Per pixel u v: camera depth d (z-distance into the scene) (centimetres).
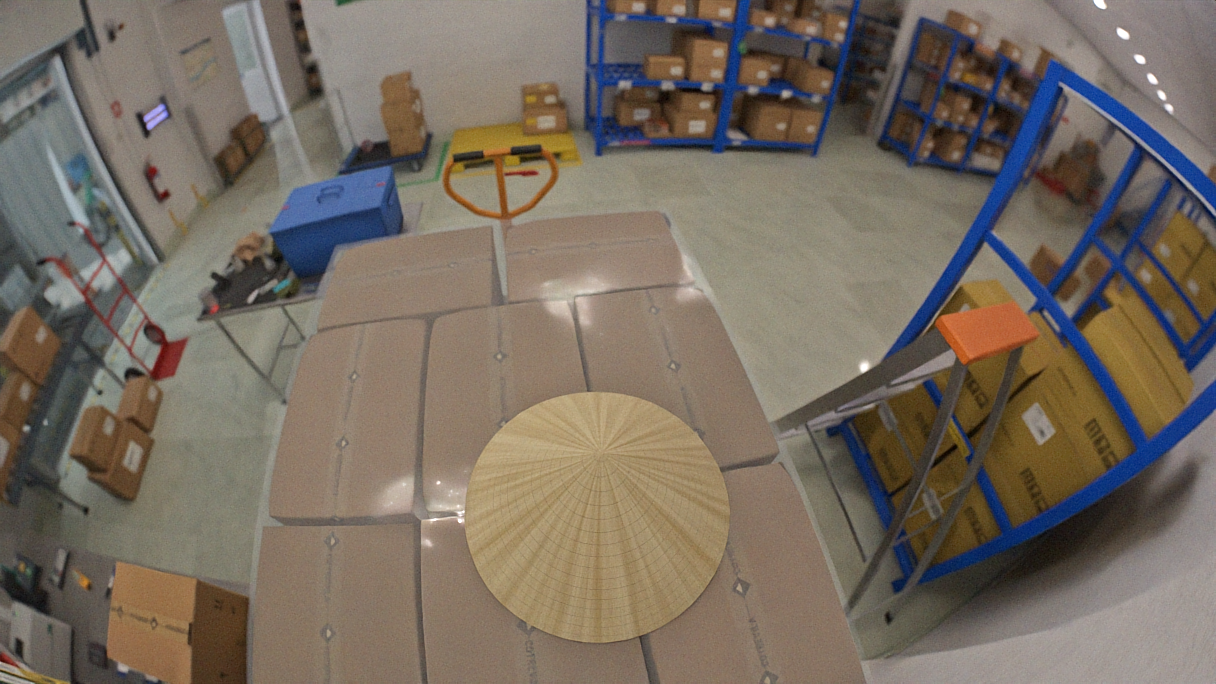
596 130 366.8
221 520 147.9
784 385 218.4
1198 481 34.5
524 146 131.0
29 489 97.7
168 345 217.0
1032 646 28.7
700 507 54.8
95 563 56.4
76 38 107.8
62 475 130.6
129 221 237.7
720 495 60.1
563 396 72.7
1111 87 374.0
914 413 145.0
